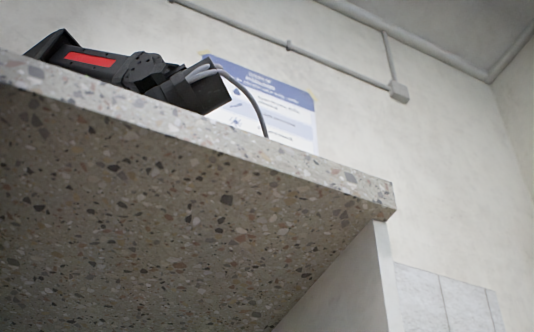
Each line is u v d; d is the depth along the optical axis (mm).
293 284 682
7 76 430
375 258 559
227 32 1950
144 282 666
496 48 2615
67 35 868
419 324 1638
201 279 666
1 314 716
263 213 569
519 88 2547
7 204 542
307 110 1931
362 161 1931
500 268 1996
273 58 1998
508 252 2072
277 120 1827
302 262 644
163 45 1757
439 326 1673
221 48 1887
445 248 1903
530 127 2437
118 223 574
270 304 719
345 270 613
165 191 537
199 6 1919
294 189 541
